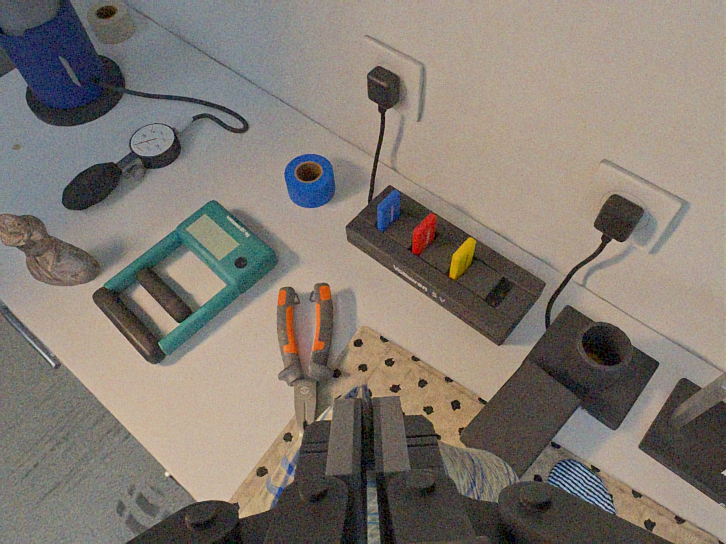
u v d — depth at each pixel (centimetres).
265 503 15.9
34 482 149.2
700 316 62.6
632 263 64.0
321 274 74.6
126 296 74.1
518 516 9.2
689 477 59.1
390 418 13.0
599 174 57.1
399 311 71.5
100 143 87.7
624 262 64.7
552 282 72.6
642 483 60.3
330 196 79.9
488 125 64.1
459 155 71.1
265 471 62.0
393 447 11.8
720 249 54.8
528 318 70.3
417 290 72.8
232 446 63.9
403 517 9.4
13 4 75.4
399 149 78.8
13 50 80.1
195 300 73.4
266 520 10.4
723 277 56.9
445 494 9.9
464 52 59.2
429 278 69.7
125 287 73.7
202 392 67.2
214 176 83.5
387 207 70.8
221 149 86.1
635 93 49.5
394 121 75.2
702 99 46.0
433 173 77.4
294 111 89.5
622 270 65.8
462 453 27.3
